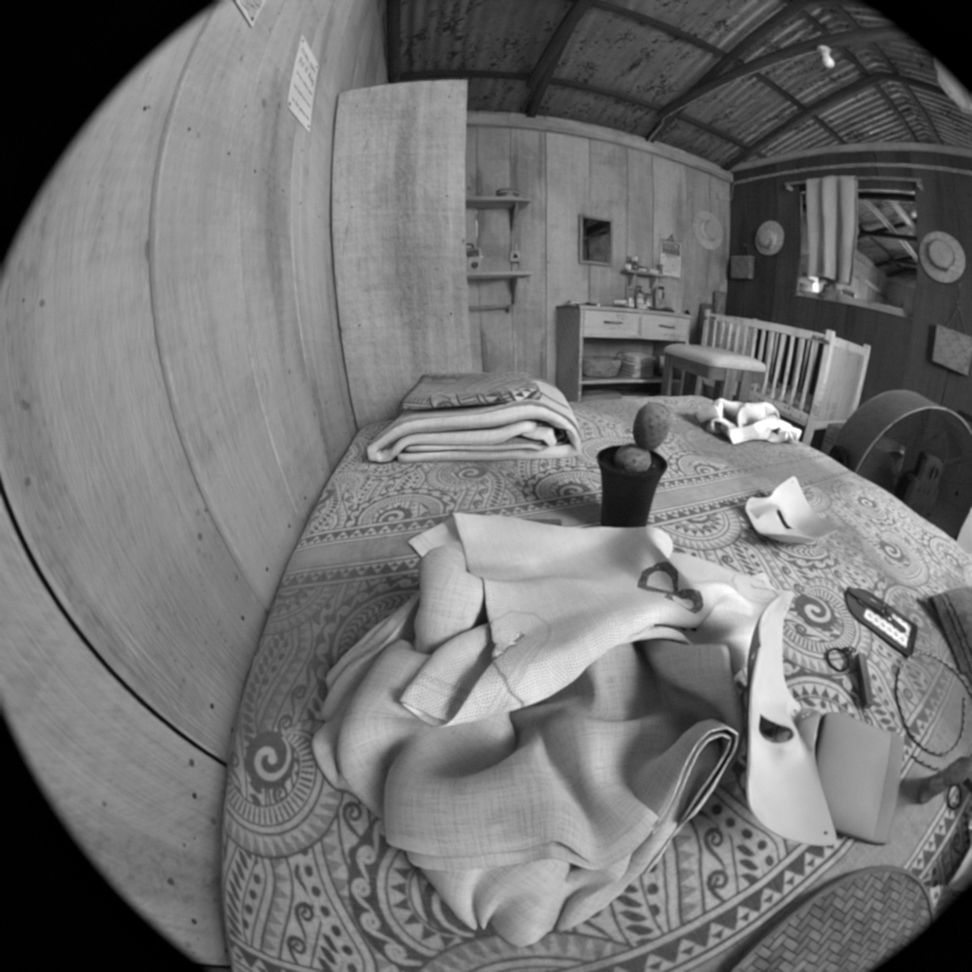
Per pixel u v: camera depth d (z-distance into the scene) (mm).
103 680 75
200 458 260
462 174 685
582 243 2095
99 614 94
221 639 249
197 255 202
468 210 1813
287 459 493
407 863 122
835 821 102
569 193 1902
